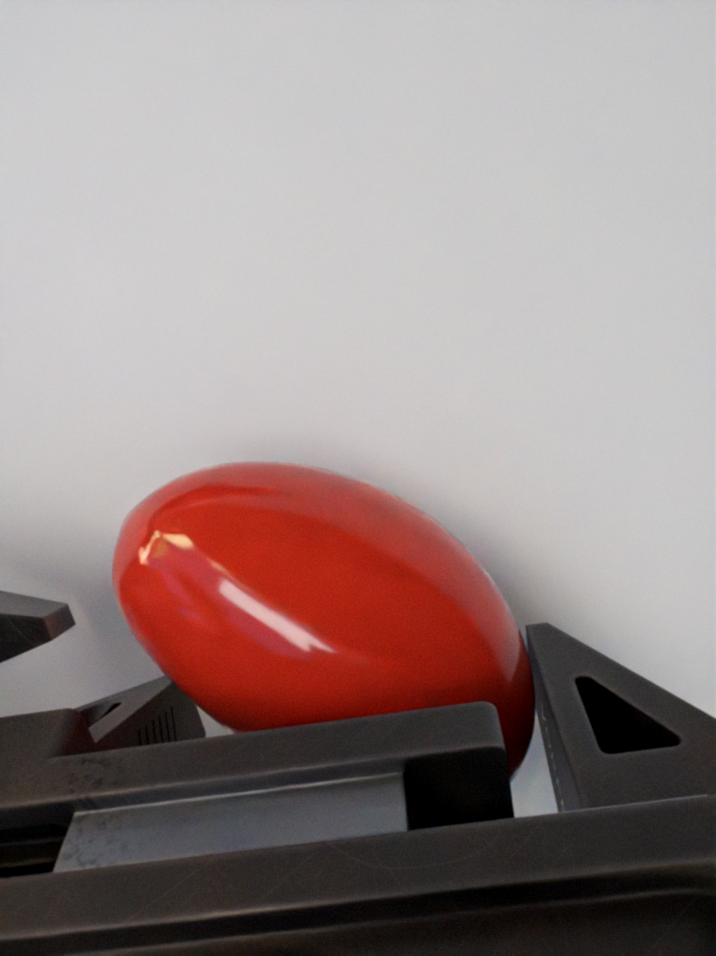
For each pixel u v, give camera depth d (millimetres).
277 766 93
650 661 209
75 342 197
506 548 205
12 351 197
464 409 201
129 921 79
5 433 199
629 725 128
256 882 80
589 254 197
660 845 75
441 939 75
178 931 79
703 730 117
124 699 138
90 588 204
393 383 200
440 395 200
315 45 191
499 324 199
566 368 200
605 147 194
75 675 206
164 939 79
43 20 189
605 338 199
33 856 100
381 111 193
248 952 77
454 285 197
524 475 203
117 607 205
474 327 199
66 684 207
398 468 202
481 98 193
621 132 194
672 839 76
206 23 190
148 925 78
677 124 194
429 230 196
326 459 201
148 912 79
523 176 195
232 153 193
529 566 205
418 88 192
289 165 194
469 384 200
